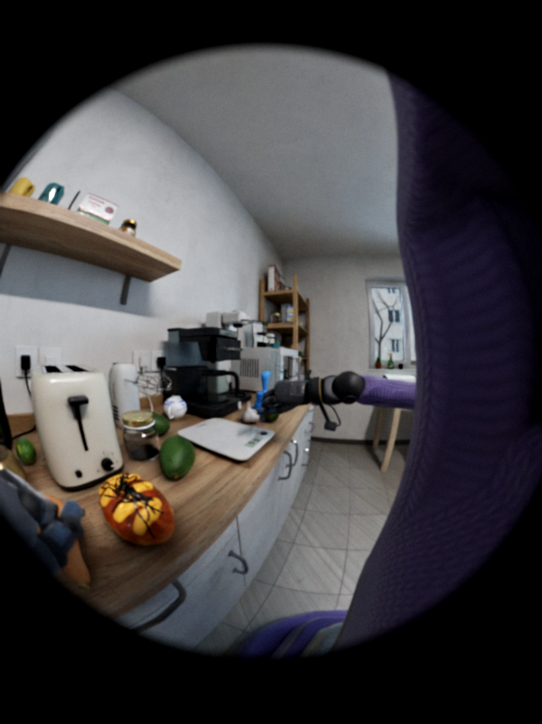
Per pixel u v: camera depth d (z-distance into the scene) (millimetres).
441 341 66
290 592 294
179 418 552
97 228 244
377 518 715
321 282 2164
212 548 192
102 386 215
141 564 62
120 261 410
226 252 1126
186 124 379
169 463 235
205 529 149
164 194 570
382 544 67
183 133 447
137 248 376
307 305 2051
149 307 638
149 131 285
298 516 900
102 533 76
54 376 135
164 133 366
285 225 1584
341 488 1157
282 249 2079
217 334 596
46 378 121
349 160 660
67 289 307
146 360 604
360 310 1973
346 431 1996
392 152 442
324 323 2150
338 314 2082
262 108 330
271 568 469
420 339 88
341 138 486
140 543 84
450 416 57
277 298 1791
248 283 1449
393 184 732
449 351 61
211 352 634
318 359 2172
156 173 476
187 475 266
